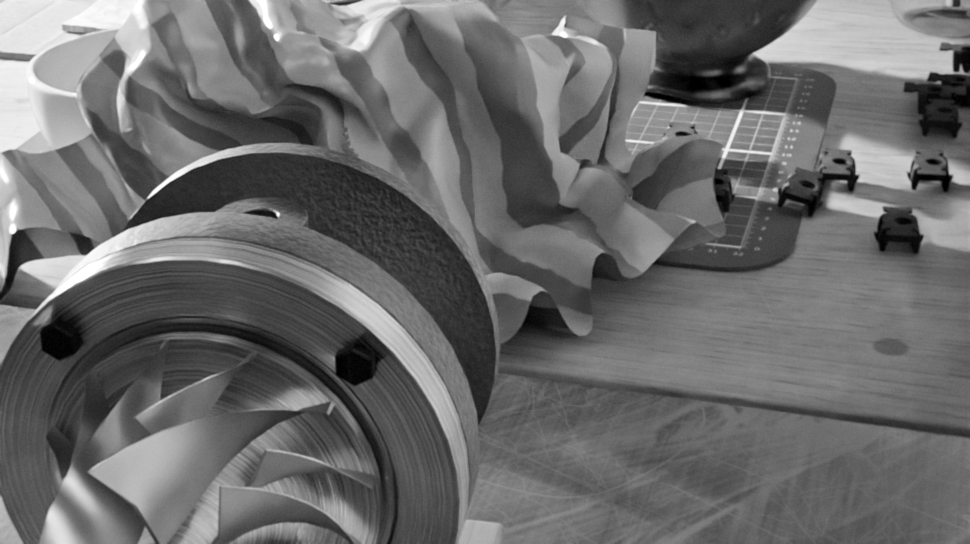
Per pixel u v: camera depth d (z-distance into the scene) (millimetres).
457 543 387
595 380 624
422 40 680
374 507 382
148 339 382
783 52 929
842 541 492
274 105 681
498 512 512
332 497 381
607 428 552
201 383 373
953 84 847
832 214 740
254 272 373
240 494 352
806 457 533
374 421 380
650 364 628
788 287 679
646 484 522
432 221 433
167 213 448
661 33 830
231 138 708
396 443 381
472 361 443
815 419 552
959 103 852
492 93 670
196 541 362
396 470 383
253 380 377
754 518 504
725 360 629
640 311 666
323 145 666
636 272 645
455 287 437
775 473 525
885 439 540
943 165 754
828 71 900
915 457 530
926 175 747
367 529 384
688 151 699
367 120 672
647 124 835
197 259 376
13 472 407
